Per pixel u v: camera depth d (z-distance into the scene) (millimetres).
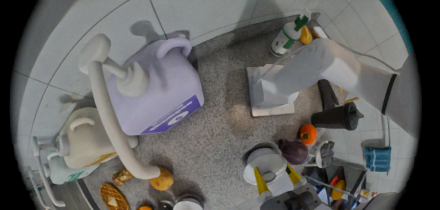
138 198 326
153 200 331
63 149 108
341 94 445
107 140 214
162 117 217
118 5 114
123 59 233
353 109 211
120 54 213
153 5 160
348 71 130
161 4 169
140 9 151
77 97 193
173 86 172
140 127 188
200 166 366
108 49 73
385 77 61
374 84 88
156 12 180
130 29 177
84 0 58
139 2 136
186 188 349
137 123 174
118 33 164
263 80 326
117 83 133
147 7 157
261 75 328
